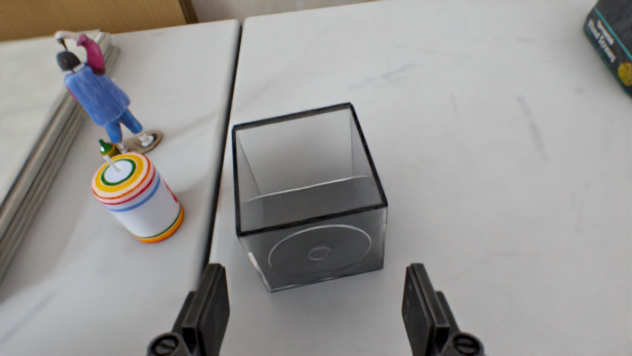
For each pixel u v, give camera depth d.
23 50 0.413
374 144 0.312
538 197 0.265
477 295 0.228
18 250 0.284
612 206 0.255
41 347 0.237
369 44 0.399
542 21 0.392
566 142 0.292
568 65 0.346
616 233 0.243
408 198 0.276
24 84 0.371
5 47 0.421
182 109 0.366
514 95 0.329
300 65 0.389
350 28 0.421
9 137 0.323
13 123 0.335
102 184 0.237
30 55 0.405
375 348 0.216
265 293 0.243
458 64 0.363
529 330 0.213
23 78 0.378
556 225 0.250
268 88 0.371
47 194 0.316
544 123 0.306
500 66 0.355
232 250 0.265
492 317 0.219
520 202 0.264
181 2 0.512
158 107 0.371
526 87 0.334
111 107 0.288
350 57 0.388
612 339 0.206
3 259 0.274
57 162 0.333
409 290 0.166
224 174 0.311
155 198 0.250
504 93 0.332
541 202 0.262
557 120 0.307
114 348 0.232
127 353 0.229
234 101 0.367
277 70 0.388
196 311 0.142
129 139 0.342
